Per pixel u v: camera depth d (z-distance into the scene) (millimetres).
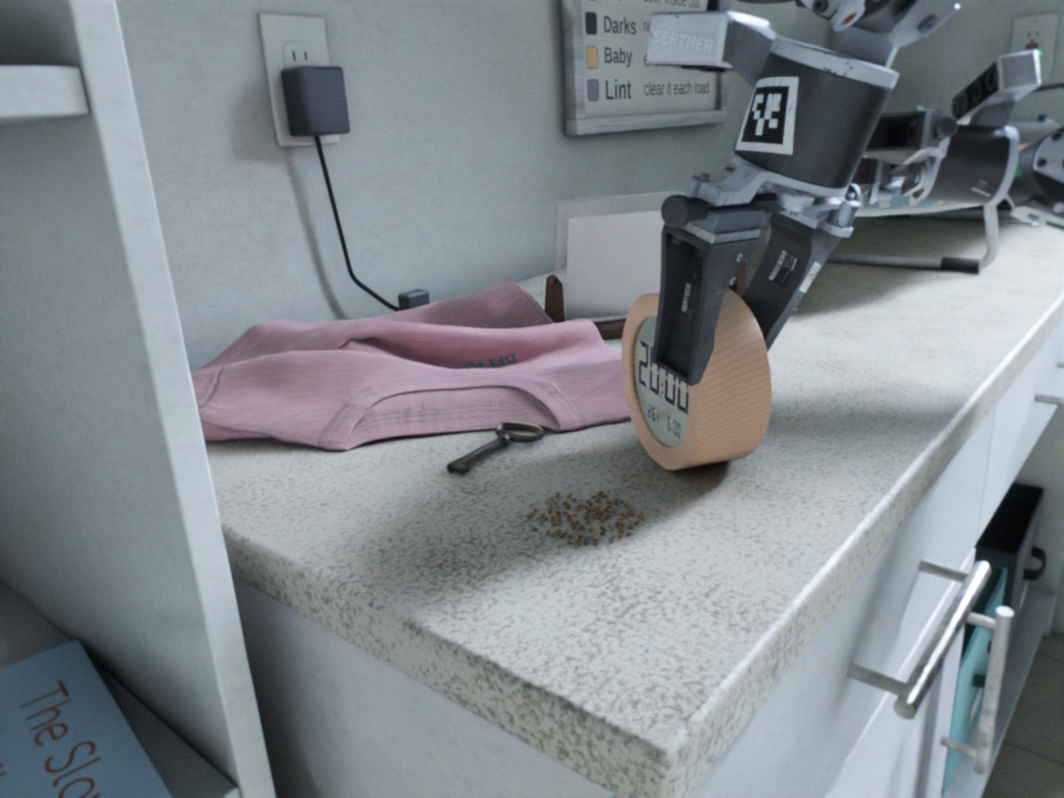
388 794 398
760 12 1420
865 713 471
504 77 962
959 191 588
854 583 385
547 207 1063
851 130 346
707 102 1314
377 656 355
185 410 329
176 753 407
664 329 397
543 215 1060
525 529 402
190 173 691
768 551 369
